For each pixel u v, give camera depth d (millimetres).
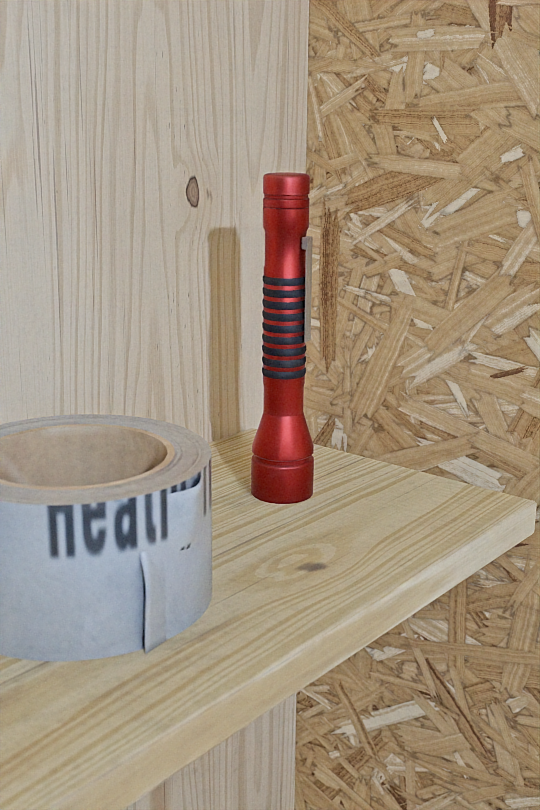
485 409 633
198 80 590
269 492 554
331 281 686
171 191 590
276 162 656
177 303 610
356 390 692
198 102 594
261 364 681
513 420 623
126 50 546
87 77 530
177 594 415
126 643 403
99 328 567
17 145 505
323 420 715
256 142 638
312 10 652
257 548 500
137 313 587
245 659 401
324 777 786
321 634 421
